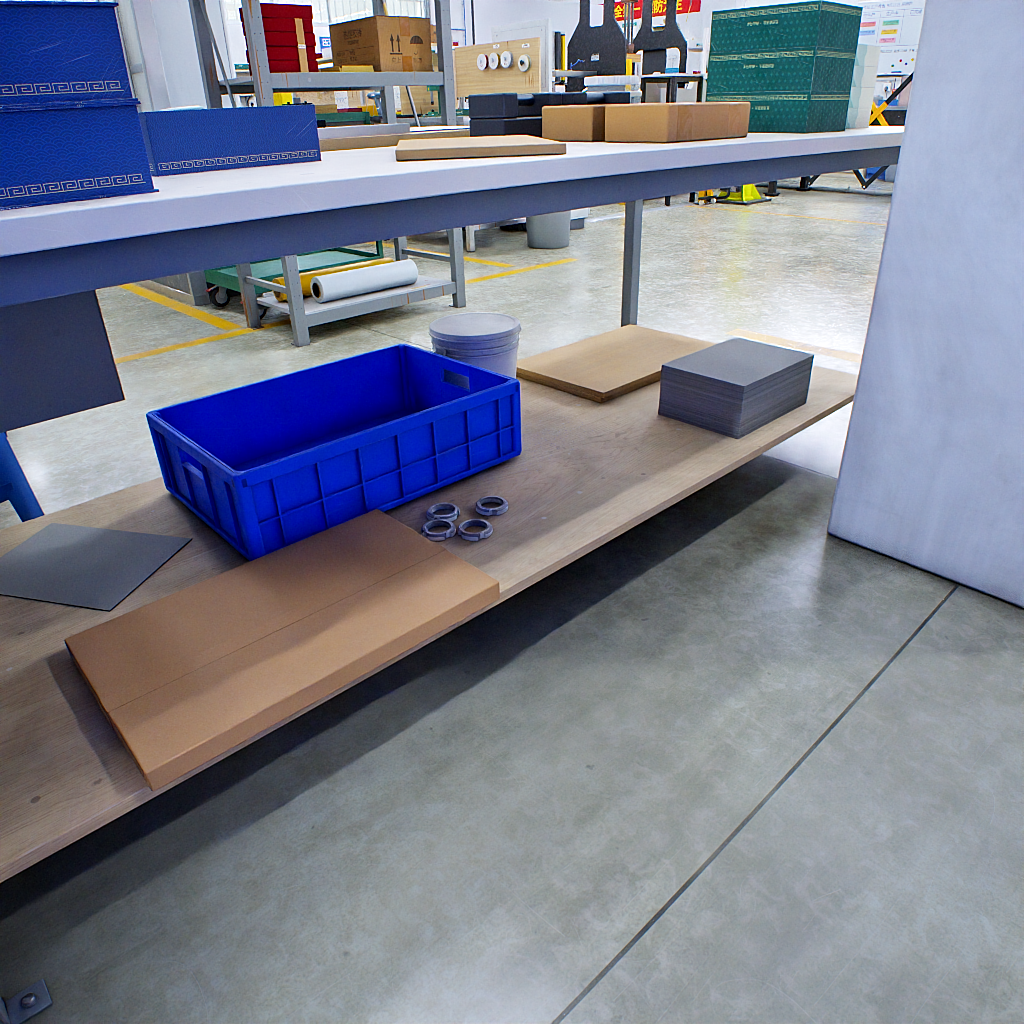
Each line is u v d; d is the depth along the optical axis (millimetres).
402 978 793
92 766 837
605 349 2097
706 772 1031
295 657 952
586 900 868
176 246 612
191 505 1354
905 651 1239
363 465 1278
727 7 10273
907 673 1191
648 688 1185
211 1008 767
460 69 5123
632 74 7503
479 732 1113
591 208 6623
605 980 785
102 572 1198
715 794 997
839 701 1142
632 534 1607
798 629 1302
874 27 8414
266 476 1147
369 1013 761
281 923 852
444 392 1649
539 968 799
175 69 3306
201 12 2690
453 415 1381
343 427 1676
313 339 3062
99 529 1326
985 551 1339
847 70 1342
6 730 890
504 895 878
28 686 960
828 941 811
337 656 952
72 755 853
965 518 1346
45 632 1063
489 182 763
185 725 849
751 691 1170
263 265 3688
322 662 942
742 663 1229
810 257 4340
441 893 882
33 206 557
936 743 1058
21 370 921
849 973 778
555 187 877
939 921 824
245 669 934
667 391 1690
